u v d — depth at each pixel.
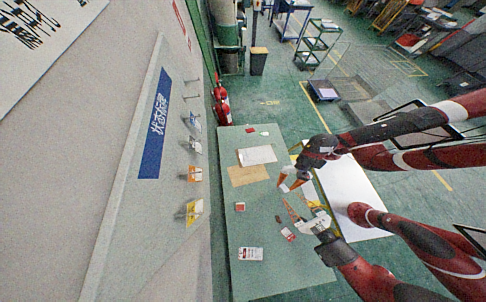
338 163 0.882
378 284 0.233
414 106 0.439
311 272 0.622
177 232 0.238
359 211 0.698
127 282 0.133
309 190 1.372
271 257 0.640
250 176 0.829
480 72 3.139
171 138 0.276
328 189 0.792
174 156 0.275
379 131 0.364
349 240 0.669
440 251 0.382
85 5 0.151
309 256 0.651
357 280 0.263
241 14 2.227
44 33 0.111
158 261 0.180
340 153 0.779
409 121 0.319
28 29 0.102
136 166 0.170
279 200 0.772
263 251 0.650
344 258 0.294
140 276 0.149
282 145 0.962
